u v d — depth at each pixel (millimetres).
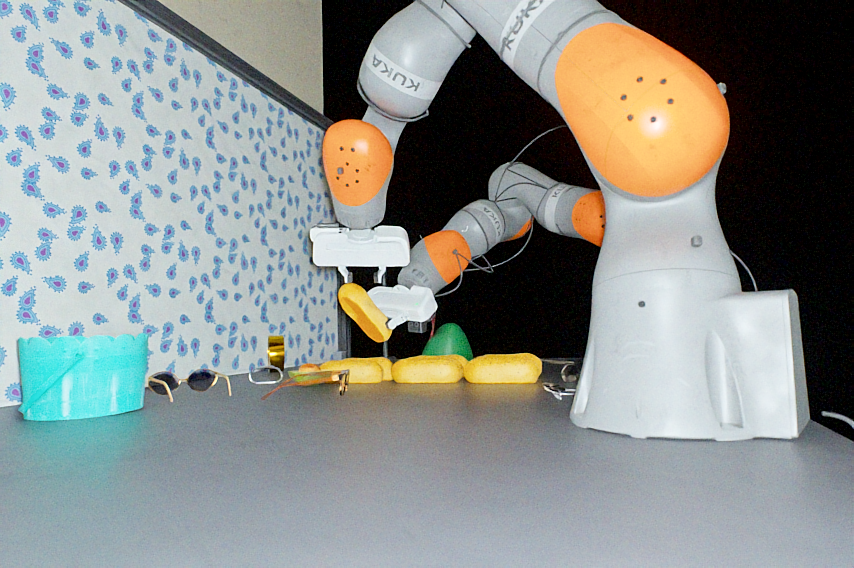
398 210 2350
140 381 918
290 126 1989
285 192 1935
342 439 620
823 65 1845
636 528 328
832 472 433
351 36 2493
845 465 452
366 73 914
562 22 694
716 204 1927
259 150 1806
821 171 1826
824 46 1848
